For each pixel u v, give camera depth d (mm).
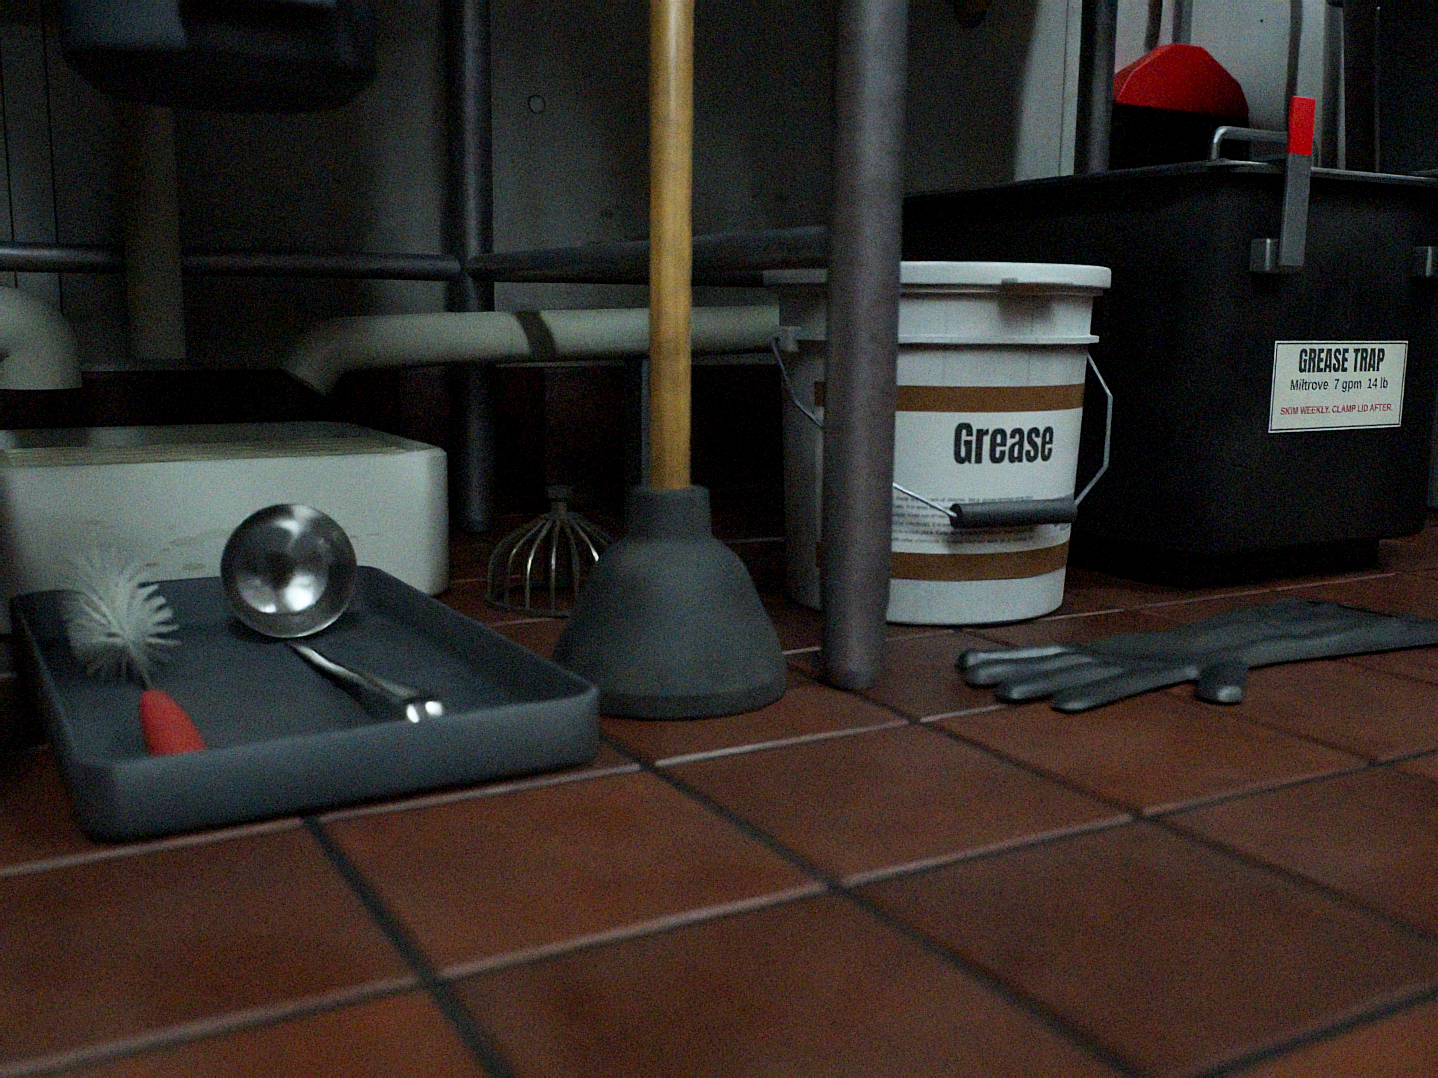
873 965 462
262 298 1348
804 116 1612
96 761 552
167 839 565
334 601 907
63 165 1248
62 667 813
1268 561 1151
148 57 752
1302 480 1104
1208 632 904
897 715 757
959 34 1701
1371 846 572
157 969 454
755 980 451
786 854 562
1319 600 1008
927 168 1707
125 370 1295
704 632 742
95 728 697
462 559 1202
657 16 731
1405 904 516
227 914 496
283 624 900
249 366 1349
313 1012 432
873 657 795
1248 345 1051
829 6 1607
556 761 648
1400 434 1156
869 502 777
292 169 1344
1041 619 994
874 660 796
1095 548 1293
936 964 464
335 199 1368
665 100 736
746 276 1455
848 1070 398
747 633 758
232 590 888
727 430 1617
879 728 733
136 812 556
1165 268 1063
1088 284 938
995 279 901
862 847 566
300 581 916
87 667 814
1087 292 950
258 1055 403
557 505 1016
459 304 1310
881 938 482
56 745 628
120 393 1293
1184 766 671
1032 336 927
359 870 539
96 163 1260
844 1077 395
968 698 786
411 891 518
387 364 1200
